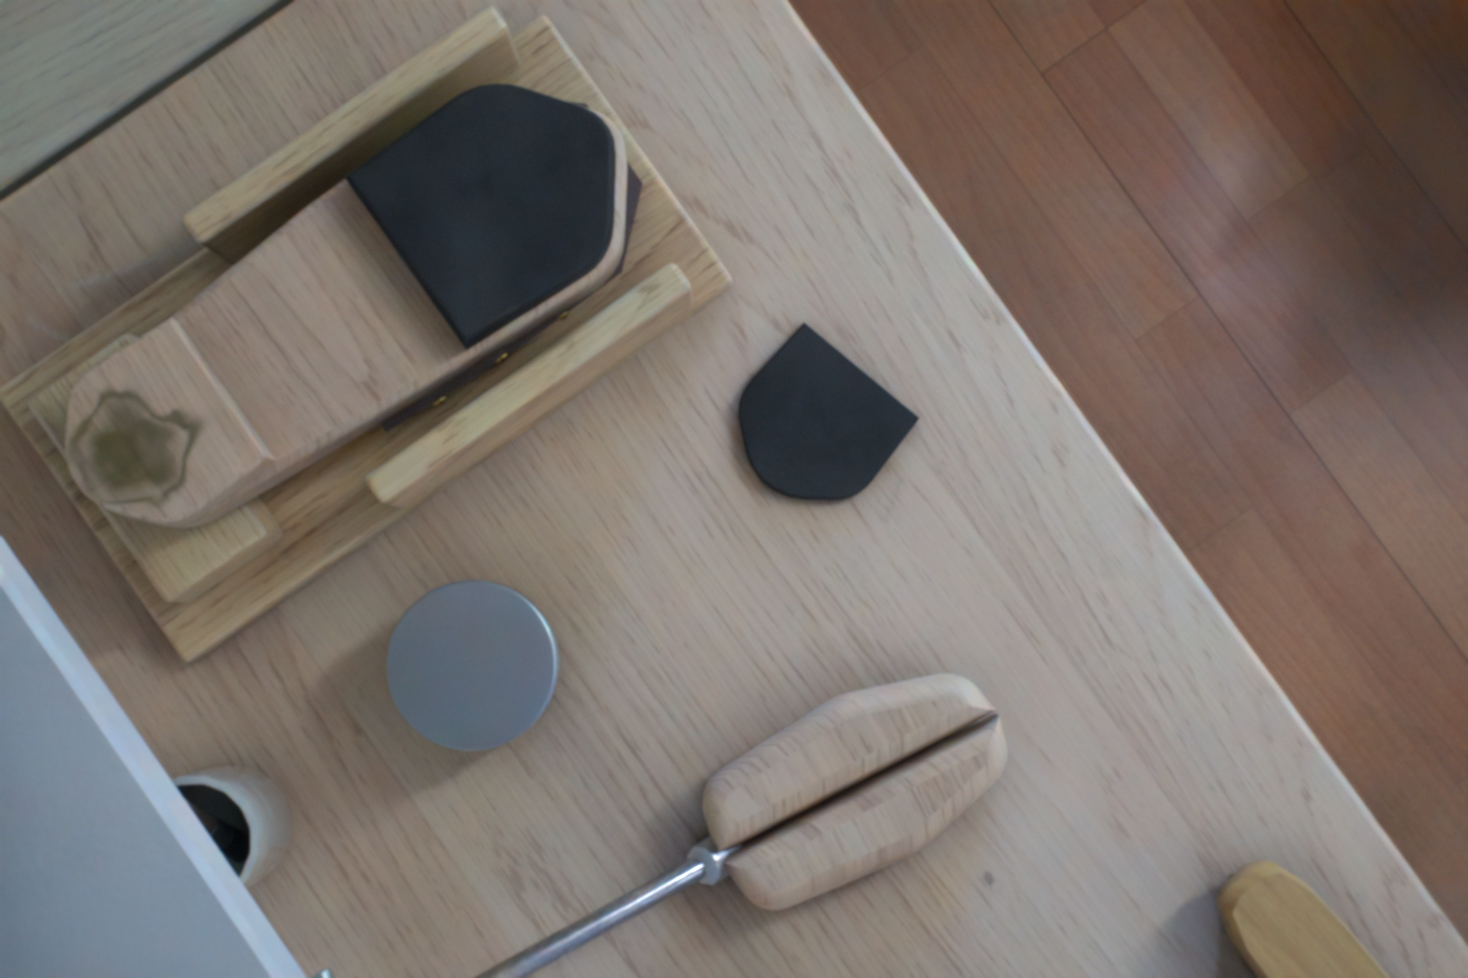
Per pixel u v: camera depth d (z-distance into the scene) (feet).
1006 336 3.255
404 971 3.203
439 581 3.233
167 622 3.180
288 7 3.280
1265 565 6.060
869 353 3.253
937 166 6.117
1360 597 6.056
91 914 1.711
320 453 3.013
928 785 3.108
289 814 3.191
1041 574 3.236
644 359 3.252
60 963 1.709
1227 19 6.141
